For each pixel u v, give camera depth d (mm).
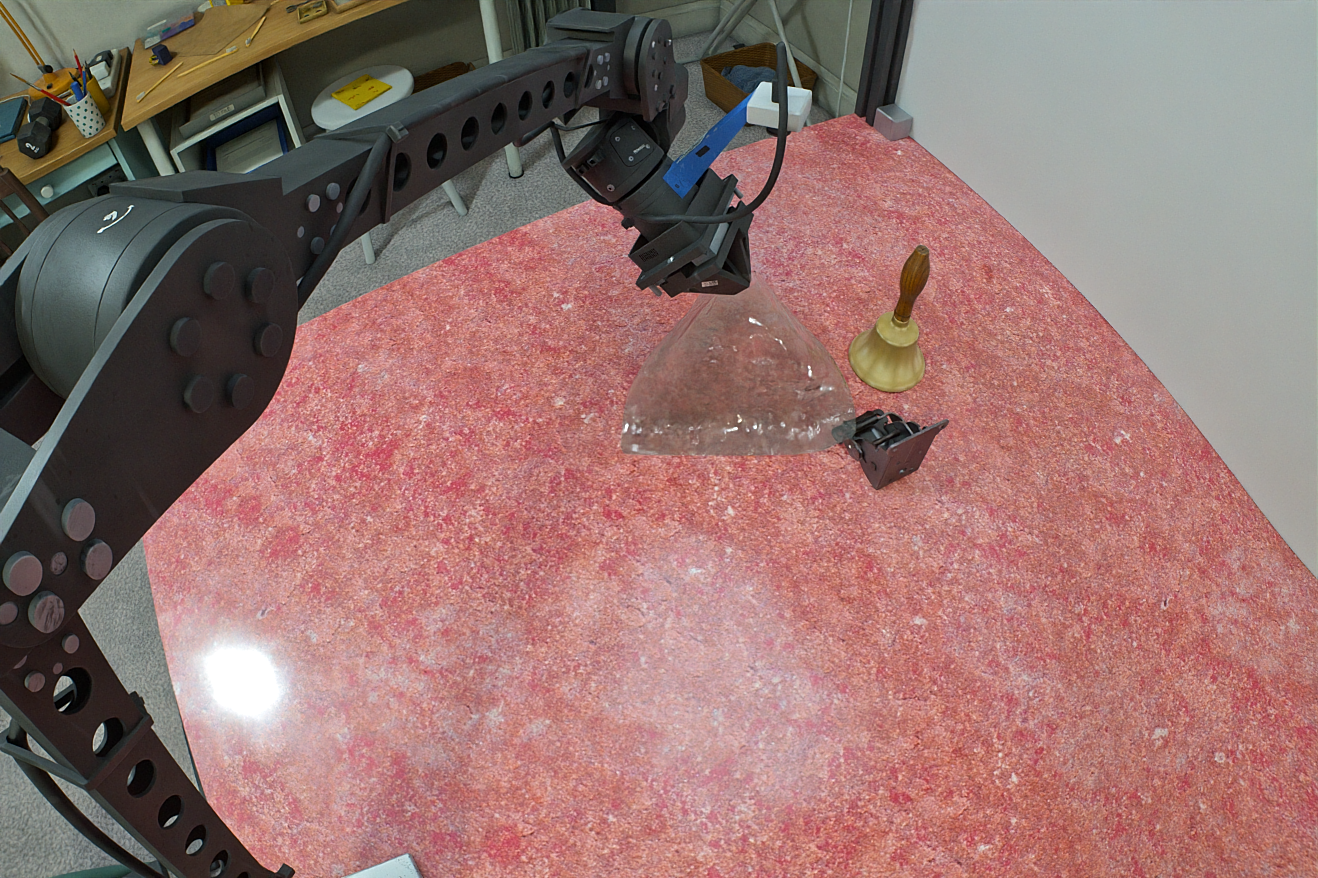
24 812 1236
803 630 626
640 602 645
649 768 570
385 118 280
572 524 685
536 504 696
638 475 709
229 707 593
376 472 719
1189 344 683
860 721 582
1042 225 830
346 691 605
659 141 567
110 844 224
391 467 721
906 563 653
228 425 190
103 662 177
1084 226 764
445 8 2158
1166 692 565
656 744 581
